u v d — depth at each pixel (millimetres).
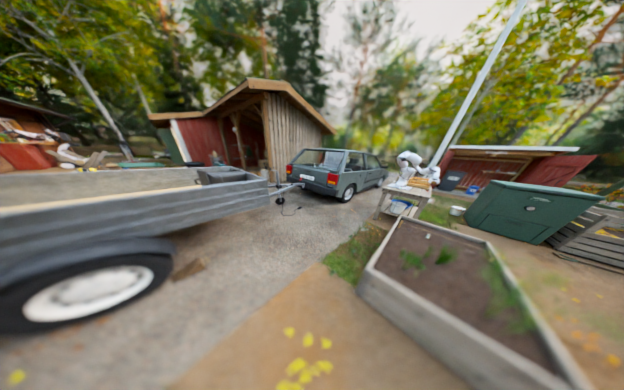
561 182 2843
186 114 4703
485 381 578
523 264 1433
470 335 559
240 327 760
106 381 560
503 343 562
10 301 533
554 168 3042
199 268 1062
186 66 8363
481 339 539
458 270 926
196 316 793
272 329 762
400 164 1803
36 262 574
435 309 635
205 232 1558
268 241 1487
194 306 841
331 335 755
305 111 3762
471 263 1006
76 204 642
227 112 4432
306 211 2315
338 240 1597
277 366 633
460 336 588
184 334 715
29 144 3576
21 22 5456
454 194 4441
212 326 755
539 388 464
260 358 653
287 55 5854
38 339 659
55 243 642
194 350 662
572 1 5577
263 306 869
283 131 3548
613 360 738
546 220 1698
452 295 747
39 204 1100
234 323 775
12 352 615
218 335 721
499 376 536
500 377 534
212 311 823
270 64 9059
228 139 6000
